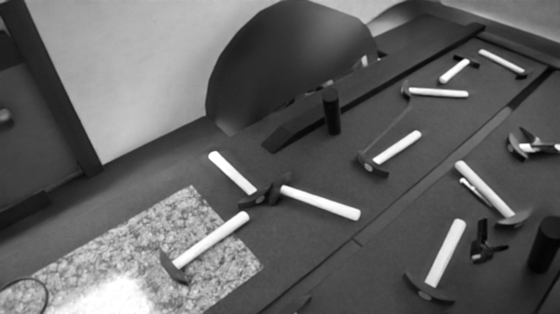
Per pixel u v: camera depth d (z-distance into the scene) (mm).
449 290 914
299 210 1134
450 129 1396
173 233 1086
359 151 1279
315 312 892
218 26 1511
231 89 1498
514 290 899
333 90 1211
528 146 1269
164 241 1066
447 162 1273
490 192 1118
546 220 794
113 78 1336
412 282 906
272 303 922
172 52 1437
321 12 1474
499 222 1026
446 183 1189
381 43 1980
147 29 1324
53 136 1139
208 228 1096
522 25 1894
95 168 1283
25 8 884
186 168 1295
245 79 1446
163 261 981
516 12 1883
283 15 1482
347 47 1627
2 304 922
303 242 1047
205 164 1306
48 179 1203
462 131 1384
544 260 861
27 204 1140
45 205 1187
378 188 1187
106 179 1281
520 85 1615
